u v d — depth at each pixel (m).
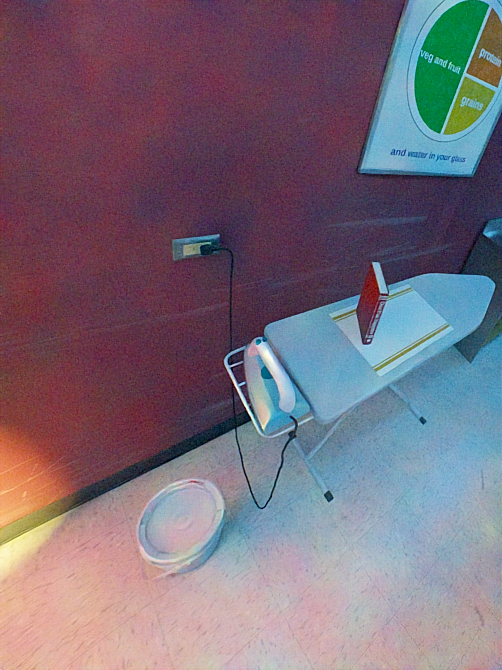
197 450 1.256
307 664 0.903
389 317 1.208
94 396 0.807
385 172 1.174
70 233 0.585
